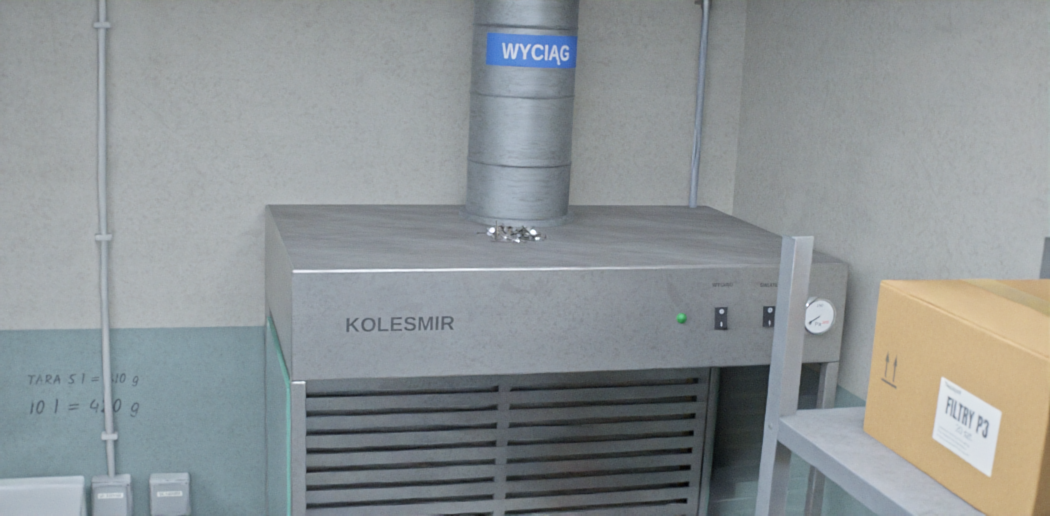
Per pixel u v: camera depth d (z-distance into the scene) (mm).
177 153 2427
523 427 2578
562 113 2340
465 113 2563
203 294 2500
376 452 2505
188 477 2539
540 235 2204
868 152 2204
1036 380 1211
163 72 2387
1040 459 1204
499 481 2591
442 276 1951
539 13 2269
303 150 2492
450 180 2585
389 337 1949
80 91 2352
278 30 2428
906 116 2080
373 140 2525
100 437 2505
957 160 1939
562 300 2012
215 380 2544
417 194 2573
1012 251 1805
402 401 2496
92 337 2458
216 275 2499
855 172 2249
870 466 1437
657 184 2707
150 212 2437
